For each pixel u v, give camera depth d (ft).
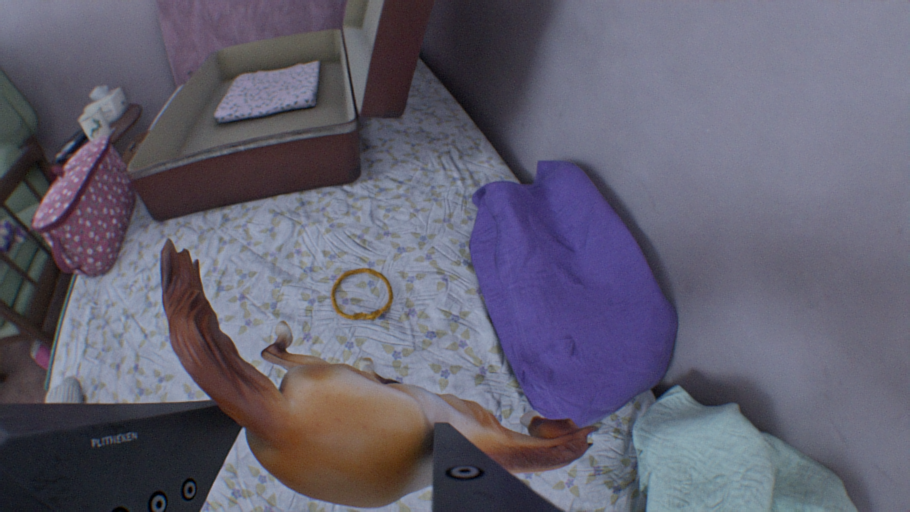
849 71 0.338
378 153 1.887
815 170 0.524
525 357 1.107
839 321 0.486
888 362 0.323
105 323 0.916
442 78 3.042
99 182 0.976
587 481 0.903
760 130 0.674
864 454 0.335
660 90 1.007
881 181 0.334
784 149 0.610
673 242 1.133
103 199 1.000
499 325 1.228
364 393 0.301
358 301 1.258
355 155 1.551
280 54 2.478
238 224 1.400
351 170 1.595
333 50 2.667
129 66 2.052
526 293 1.210
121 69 2.010
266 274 1.267
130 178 1.043
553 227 1.396
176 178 1.187
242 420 0.224
